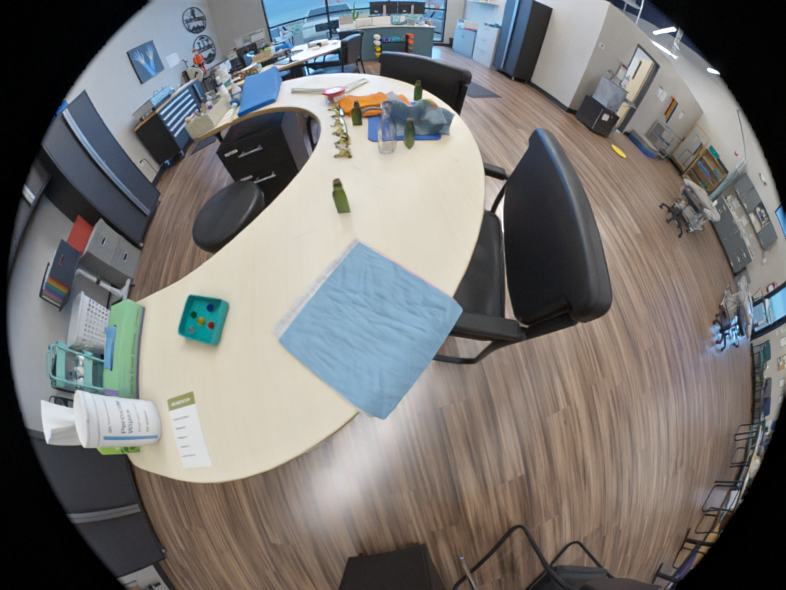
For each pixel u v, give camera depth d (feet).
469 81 2.207
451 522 2.594
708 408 2.538
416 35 7.865
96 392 2.344
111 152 2.075
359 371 1.108
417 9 6.490
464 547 2.388
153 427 0.842
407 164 1.633
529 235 1.621
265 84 2.299
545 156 1.400
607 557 1.648
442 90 2.487
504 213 2.127
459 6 7.924
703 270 4.500
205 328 1.163
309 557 2.245
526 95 7.727
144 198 4.179
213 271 1.315
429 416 3.222
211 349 1.133
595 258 0.979
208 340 1.138
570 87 6.273
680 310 3.807
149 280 4.013
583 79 5.325
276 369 1.111
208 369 1.090
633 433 2.851
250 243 1.384
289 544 2.319
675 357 3.336
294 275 1.297
